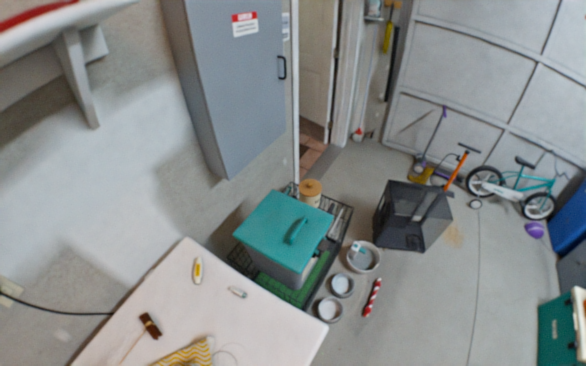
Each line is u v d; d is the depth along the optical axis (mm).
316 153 2327
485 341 946
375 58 1895
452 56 1486
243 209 1058
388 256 1477
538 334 856
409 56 1699
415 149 2269
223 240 990
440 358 937
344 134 2282
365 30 1694
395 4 1459
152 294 514
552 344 694
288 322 487
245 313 501
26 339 240
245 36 520
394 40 1479
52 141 282
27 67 186
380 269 1409
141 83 421
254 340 452
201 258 598
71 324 371
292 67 952
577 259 959
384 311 1198
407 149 2293
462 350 942
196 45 410
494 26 1130
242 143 703
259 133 766
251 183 1040
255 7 496
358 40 1598
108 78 346
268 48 620
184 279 557
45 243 302
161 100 488
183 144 610
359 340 1081
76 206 363
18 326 227
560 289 1029
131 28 339
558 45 877
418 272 1369
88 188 383
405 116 2101
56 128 282
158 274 560
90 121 319
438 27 1399
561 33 810
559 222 1322
